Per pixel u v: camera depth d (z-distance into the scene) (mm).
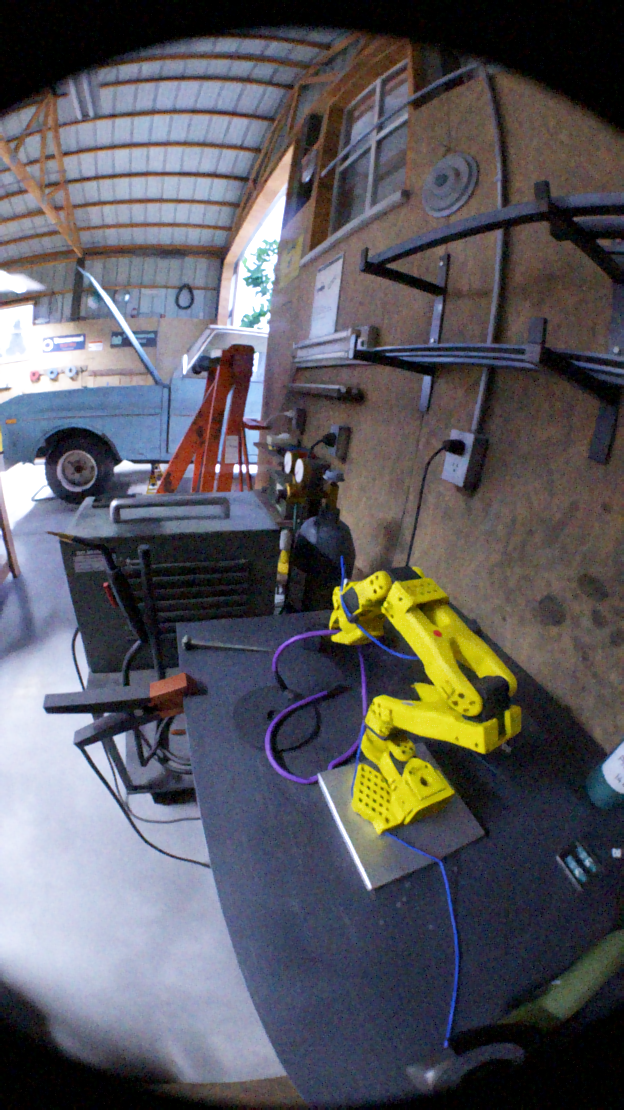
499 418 640
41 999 284
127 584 645
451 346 490
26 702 1302
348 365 1215
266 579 819
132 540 676
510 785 387
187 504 749
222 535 734
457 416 754
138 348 3162
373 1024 136
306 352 1497
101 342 4841
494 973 167
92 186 2511
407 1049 100
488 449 682
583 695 493
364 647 636
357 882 283
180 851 917
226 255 4474
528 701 530
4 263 3407
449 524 824
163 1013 403
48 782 1013
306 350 1495
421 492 721
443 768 417
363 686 512
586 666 492
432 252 698
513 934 205
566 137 182
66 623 1833
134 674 815
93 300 4417
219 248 4675
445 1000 150
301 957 207
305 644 512
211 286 5050
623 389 378
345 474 1320
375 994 168
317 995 170
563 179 277
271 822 341
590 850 276
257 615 859
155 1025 354
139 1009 393
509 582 662
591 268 344
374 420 1096
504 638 677
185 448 1915
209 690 508
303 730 456
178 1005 442
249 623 664
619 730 414
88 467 3216
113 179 2460
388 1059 91
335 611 457
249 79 1145
